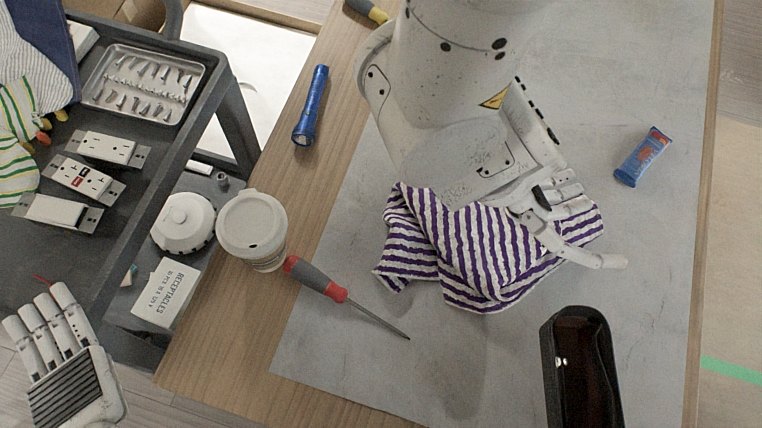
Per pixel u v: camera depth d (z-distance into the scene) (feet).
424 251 2.485
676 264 2.565
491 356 2.358
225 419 4.499
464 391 2.294
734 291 5.102
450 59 0.897
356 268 2.507
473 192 1.362
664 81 3.019
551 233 1.641
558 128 2.867
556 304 2.465
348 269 2.504
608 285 2.511
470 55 0.881
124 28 2.557
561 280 2.514
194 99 2.462
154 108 2.449
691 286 2.522
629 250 2.587
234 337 2.365
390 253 2.397
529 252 2.402
